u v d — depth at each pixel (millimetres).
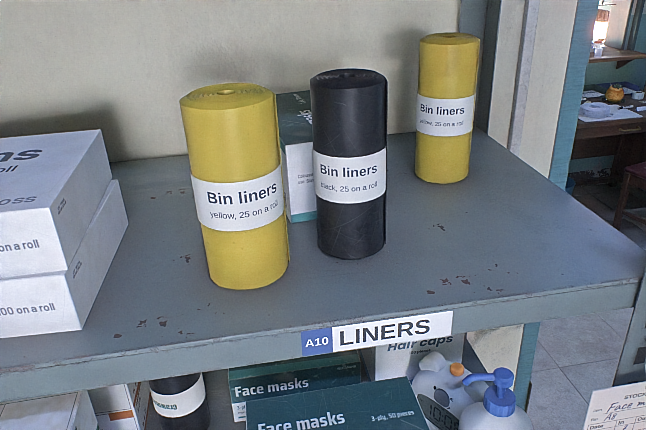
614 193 4055
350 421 559
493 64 704
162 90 697
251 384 743
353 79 410
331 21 693
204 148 381
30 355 380
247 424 562
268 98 384
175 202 592
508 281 433
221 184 390
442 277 442
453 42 530
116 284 455
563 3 732
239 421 772
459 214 537
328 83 405
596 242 479
